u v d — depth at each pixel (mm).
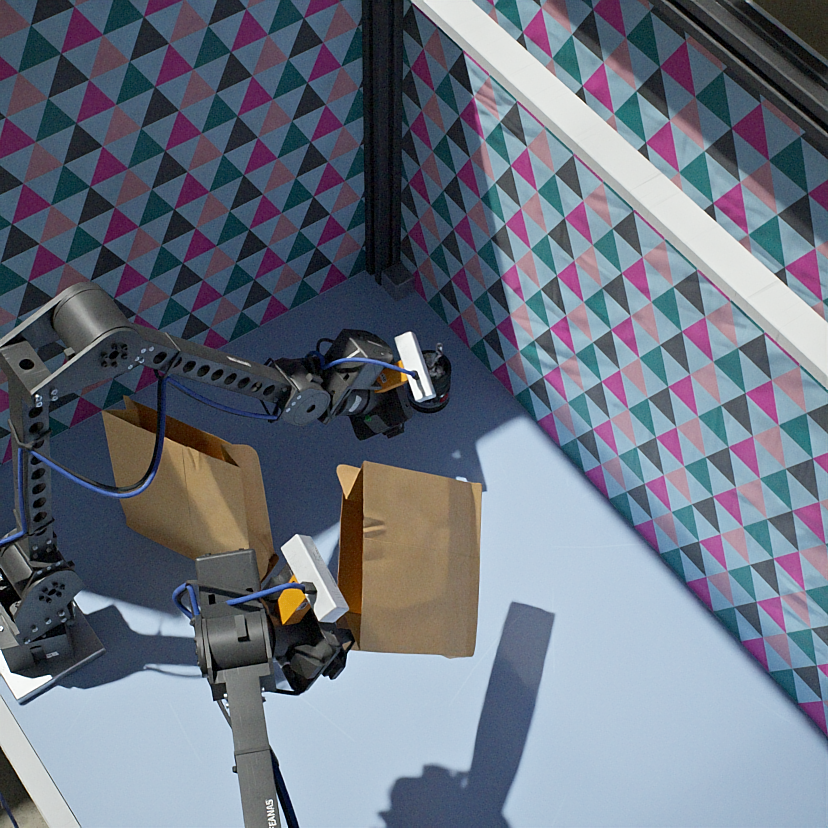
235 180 2121
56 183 1924
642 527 2163
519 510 2201
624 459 2111
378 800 1955
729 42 1445
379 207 2294
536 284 2082
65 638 2007
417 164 2211
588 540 2173
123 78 1871
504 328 2229
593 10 1673
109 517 2192
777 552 1891
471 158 2066
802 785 1968
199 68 1936
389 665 2062
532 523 2189
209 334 2326
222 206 2142
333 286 2433
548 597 2122
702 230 1273
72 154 1907
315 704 2030
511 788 1965
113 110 1897
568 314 2047
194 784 1966
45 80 1801
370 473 1692
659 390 1943
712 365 1812
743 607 2029
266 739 1445
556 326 2092
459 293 2300
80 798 1955
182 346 1817
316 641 1633
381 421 2147
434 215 2244
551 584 2133
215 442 1985
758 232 1615
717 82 1554
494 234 2115
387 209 2324
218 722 2015
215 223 2158
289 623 1613
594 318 1994
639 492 2121
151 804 1951
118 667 2059
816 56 1417
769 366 1715
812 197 1515
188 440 2019
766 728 2013
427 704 2030
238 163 2101
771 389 1734
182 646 2077
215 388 2322
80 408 2262
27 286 2019
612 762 1985
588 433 2165
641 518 2153
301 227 2281
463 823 1938
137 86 1894
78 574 2140
